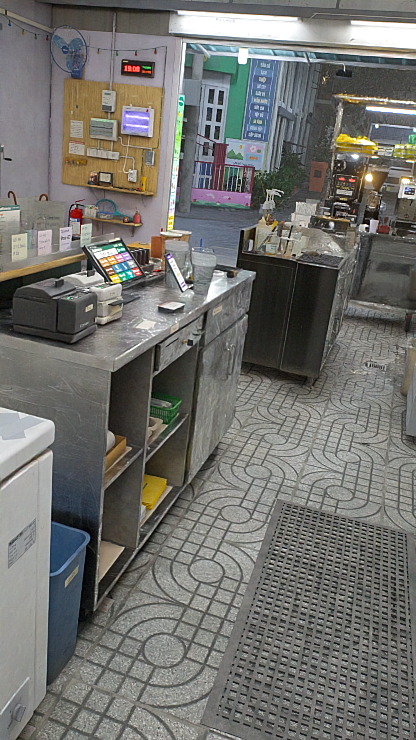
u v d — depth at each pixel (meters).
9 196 5.728
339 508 2.675
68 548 1.694
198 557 2.243
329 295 3.776
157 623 1.913
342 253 4.351
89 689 1.658
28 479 1.233
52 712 1.580
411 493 2.874
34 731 1.525
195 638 1.872
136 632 1.868
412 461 3.195
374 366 4.760
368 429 3.522
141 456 1.945
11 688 1.358
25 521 1.258
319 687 1.752
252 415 3.522
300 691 1.722
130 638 1.843
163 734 1.557
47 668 1.622
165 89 6.081
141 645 1.822
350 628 1.989
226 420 2.937
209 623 1.938
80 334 1.597
